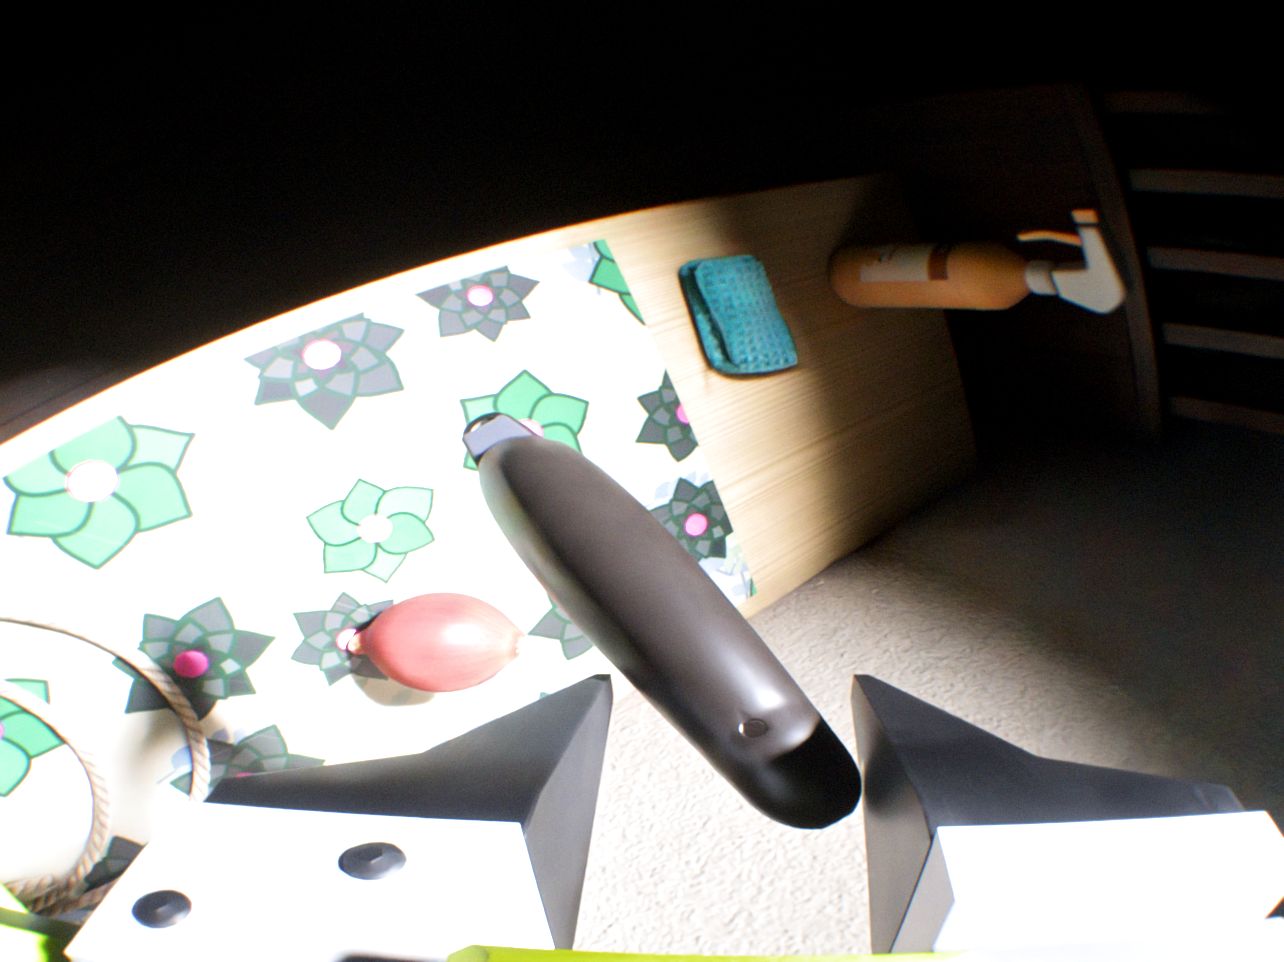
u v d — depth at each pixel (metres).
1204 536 0.577
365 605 0.459
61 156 0.679
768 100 1.235
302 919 0.067
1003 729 0.481
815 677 0.578
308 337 0.366
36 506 0.326
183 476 0.365
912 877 0.081
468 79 0.924
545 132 1.057
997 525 0.680
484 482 0.170
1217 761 0.399
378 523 0.441
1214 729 0.419
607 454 0.508
